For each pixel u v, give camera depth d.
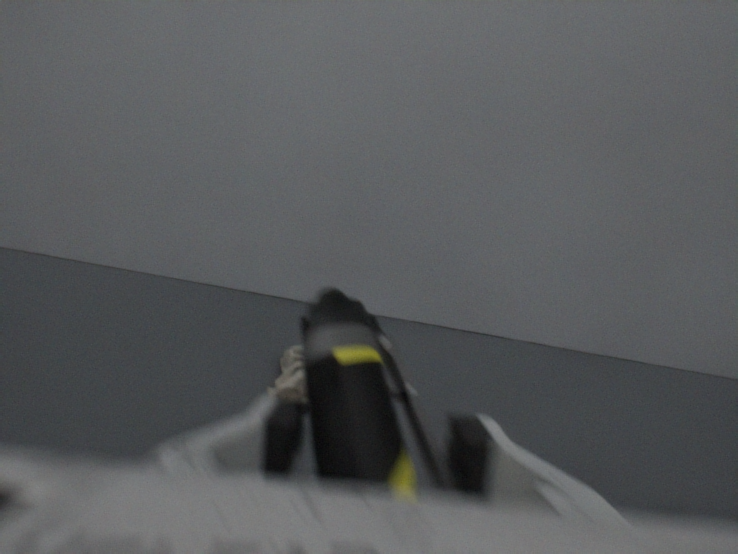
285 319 0.449
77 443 0.232
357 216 0.446
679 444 0.333
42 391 0.270
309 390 0.093
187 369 0.323
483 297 0.478
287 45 0.371
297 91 0.389
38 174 0.467
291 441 0.083
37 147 0.450
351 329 0.104
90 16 0.378
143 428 0.252
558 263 0.445
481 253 0.450
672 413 0.383
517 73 0.360
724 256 0.420
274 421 0.082
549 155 0.391
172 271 0.513
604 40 0.341
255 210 0.457
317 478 0.080
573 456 0.295
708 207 0.398
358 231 0.455
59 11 0.379
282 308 0.479
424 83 0.373
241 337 0.391
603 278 0.448
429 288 0.480
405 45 0.360
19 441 0.227
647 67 0.347
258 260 0.489
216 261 0.497
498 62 0.358
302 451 0.255
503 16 0.341
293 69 0.380
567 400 0.374
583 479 0.272
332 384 0.090
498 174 0.406
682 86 0.350
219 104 0.404
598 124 0.373
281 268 0.491
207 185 0.449
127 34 0.382
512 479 0.074
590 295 0.460
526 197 0.414
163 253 0.501
